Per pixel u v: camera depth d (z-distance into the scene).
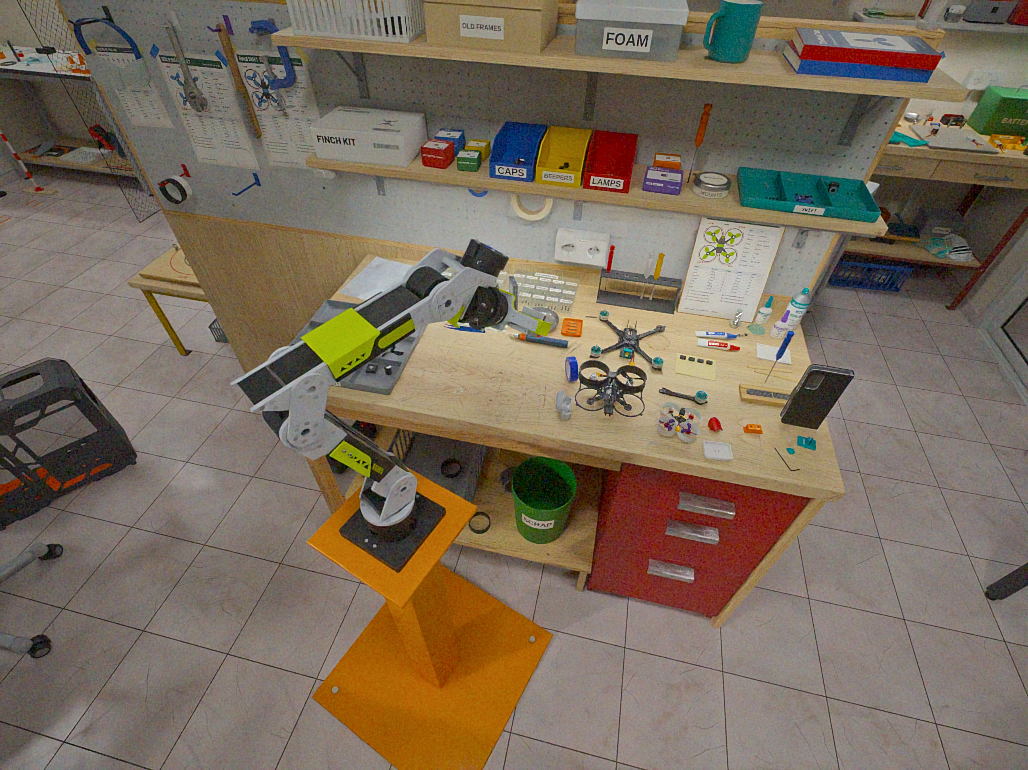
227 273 1.873
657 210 1.152
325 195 1.548
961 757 1.443
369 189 1.504
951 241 2.832
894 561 1.856
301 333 1.345
